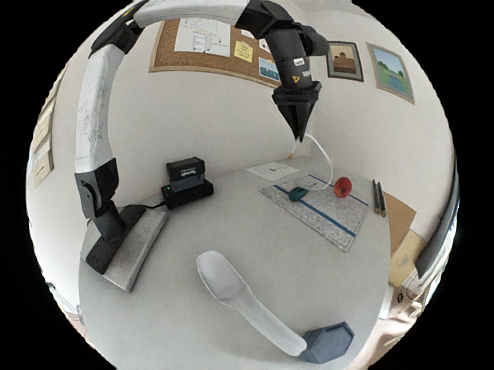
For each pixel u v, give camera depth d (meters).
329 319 0.089
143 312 0.089
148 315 0.088
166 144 0.355
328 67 0.548
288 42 0.095
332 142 0.826
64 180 0.119
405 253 0.344
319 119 0.839
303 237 0.235
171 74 0.256
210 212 0.304
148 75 0.213
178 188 0.307
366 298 0.090
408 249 0.325
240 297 0.112
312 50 0.109
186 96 0.325
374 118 0.482
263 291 0.147
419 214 0.275
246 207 0.324
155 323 0.081
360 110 0.547
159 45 0.163
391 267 0.439
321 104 0.770
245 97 0.457
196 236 0.236
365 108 0.507
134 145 0.287
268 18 0.066
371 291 0.096
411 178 0.339
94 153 0.094
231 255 0.204
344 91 0.574
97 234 0.161
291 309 0.118
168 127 0.336
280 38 0.093
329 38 0.356
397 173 0.446
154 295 0.120
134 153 0.296
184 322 0.096
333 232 0.233
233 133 0.498
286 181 0.454
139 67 0.177
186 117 0.359
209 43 0.249
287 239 0.233
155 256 0.182
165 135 0.341
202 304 0.125
